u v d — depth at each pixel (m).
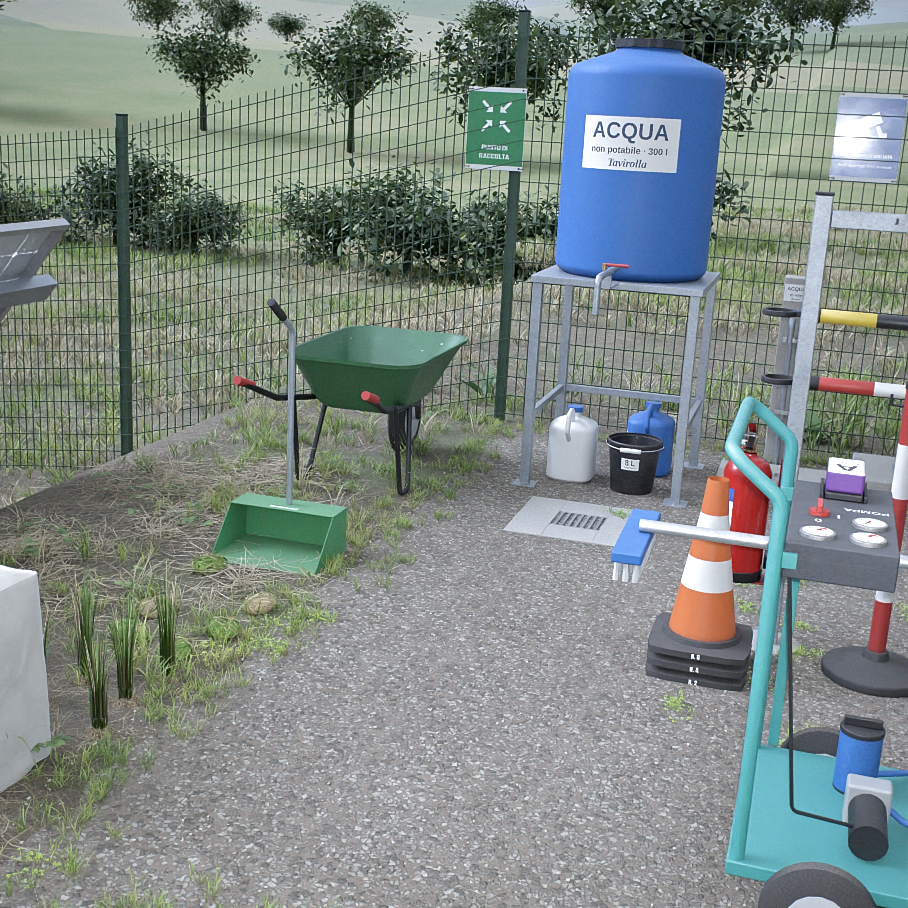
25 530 4.557
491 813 2.852
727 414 6.772
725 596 3.579
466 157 6.310
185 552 4.419
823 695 3.547
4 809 2.767
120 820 2.746
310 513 4.398
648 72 4.932
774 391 5.975
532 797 2.929
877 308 11.550
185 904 2.469
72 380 10.470
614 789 2.983
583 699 3.444
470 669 3.595
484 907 2.509
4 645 2.766
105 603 3.871
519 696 3.441
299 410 6.610
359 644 3.725
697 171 5.094
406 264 19.086
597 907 2.528
